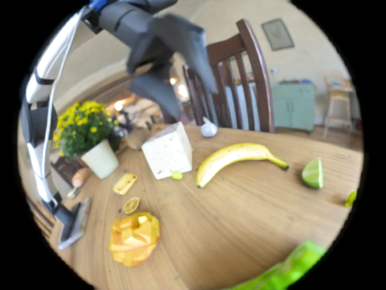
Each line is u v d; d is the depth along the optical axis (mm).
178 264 77
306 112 824
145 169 343
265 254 54
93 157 382
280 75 1156
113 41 1259
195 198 171
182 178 233
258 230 84
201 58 86
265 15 568
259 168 167
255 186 141
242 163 198
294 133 1128
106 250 96
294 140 172
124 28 63
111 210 202
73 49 60
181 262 79
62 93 1381
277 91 1058
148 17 63
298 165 123
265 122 252
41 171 76
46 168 94
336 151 76
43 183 79
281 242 56
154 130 1003
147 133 543
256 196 126
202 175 184
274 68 1149
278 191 112
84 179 500
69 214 153
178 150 230
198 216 137
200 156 285
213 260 73
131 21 58
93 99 2742
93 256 74
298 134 1064
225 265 63
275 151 179
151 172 310
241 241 82
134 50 74
